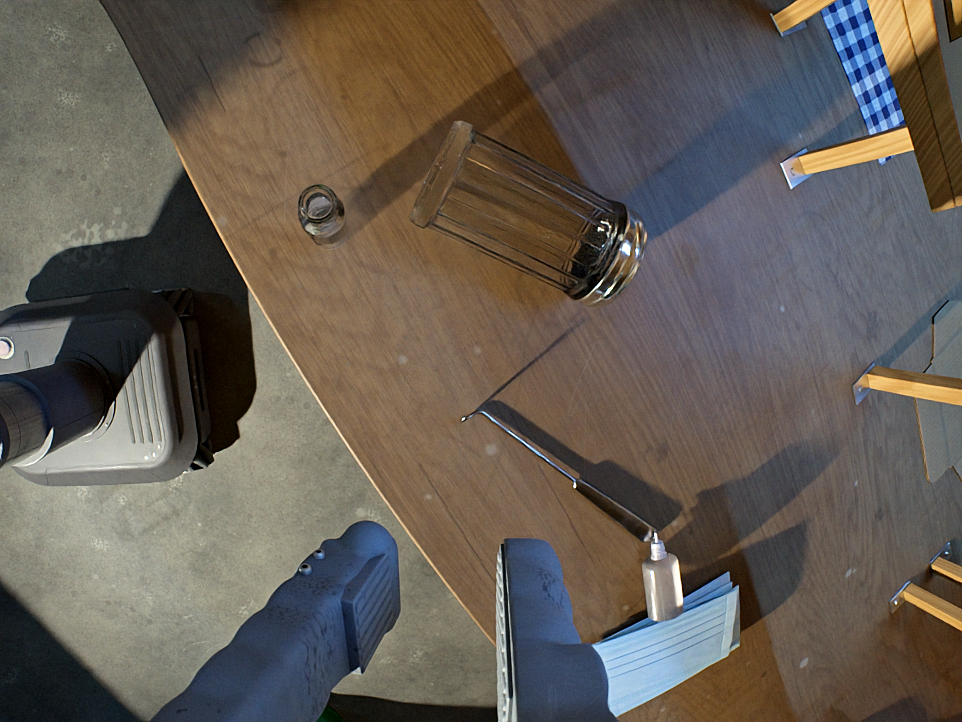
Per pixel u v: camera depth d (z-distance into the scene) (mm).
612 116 393
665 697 479
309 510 1236
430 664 1358
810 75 442
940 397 402
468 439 392
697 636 447
